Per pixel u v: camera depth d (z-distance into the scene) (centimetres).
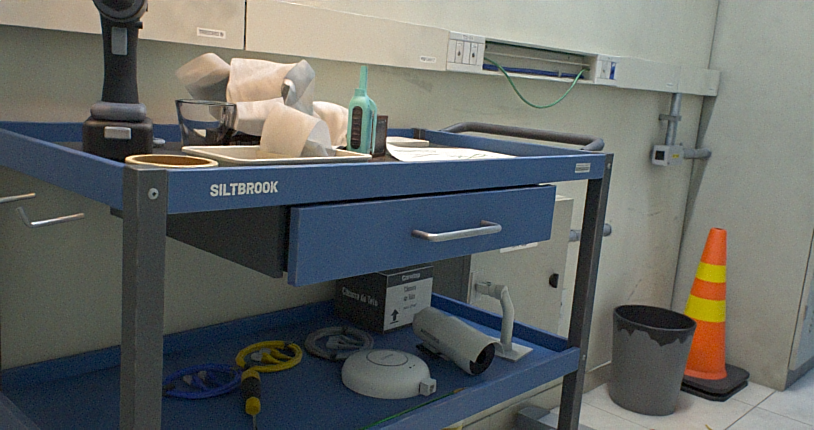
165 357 118.2
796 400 244.8
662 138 244.0
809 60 237.1
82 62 104.2
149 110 112.5
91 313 112.0
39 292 105.8
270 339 129.2
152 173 64.4
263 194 73.4
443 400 103.3
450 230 95.8
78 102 104.8
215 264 126.2
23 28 97.9
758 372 255.9
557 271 183.4
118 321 115.4
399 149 131.5
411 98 153.7
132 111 86.0
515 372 115.7
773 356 252.1
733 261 258.6
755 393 248.1
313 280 79.9
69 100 103.8
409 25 142.4
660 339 216.8
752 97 250.0
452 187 95.0
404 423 96.9
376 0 141.6
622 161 227.0
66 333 109.8
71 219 70.5
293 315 137.8
